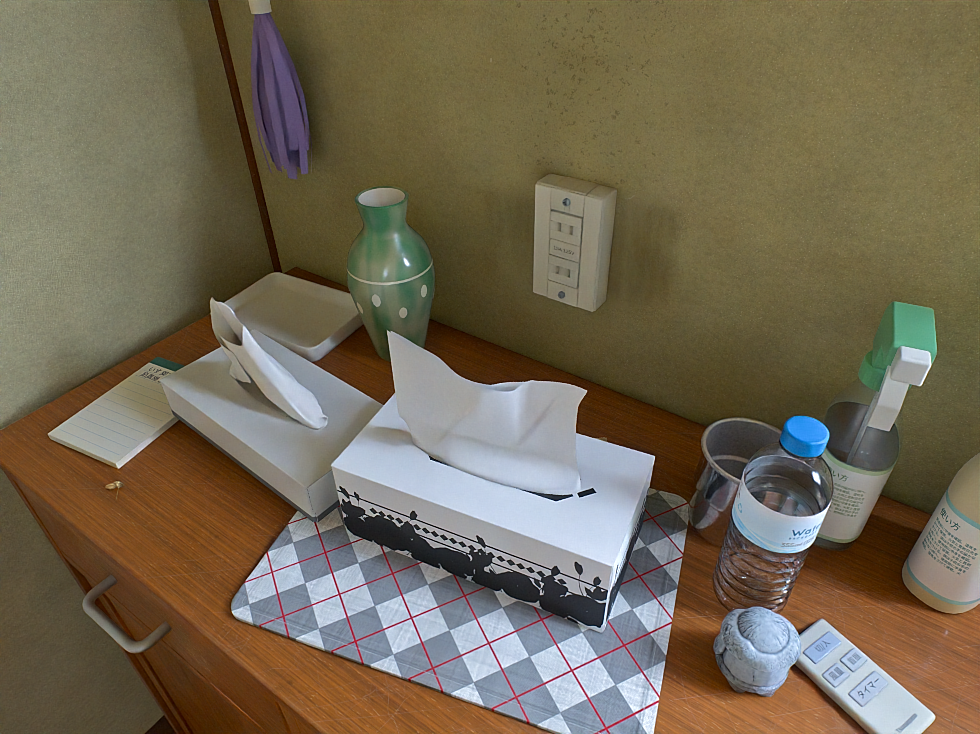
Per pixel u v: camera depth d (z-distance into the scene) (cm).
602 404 71.7
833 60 47.0
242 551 58.0
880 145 48.0
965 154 45.4
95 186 76.3
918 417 56.5
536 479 51.0
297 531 59.0
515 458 51.6
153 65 76.9
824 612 52.0
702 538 57.8
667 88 54.6
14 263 72.1
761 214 55.4
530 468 51.2
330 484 58.8
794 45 47.9
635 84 55.9
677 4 50.9
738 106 52.1
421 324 75.5
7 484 79.6
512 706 46.6
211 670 62.1
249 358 60.8
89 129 73.7
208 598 54.4
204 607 53.8
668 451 66.0
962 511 46.9
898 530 57.9
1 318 72.9
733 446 58.3
